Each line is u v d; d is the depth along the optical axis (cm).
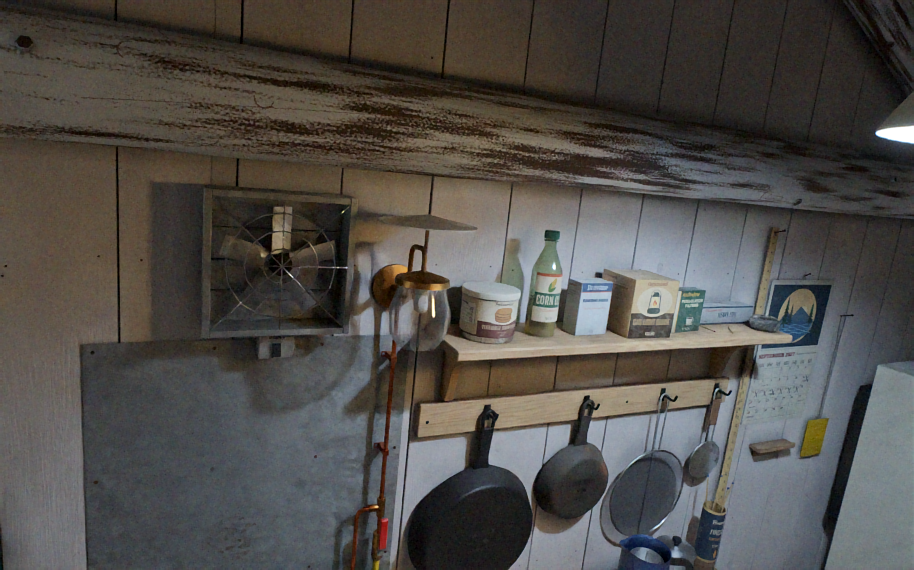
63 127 76.4
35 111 73.9
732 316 146.9
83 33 74.3
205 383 102.5
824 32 147.2
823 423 183.7
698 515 169.6
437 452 126.4
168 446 102.3
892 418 169.2
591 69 121.1
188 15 89.2
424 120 93.7
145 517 103.3
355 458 118.2
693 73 132.4
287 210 97.1
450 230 90.1
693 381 152.8
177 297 97.7
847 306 177.3
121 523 101.8
